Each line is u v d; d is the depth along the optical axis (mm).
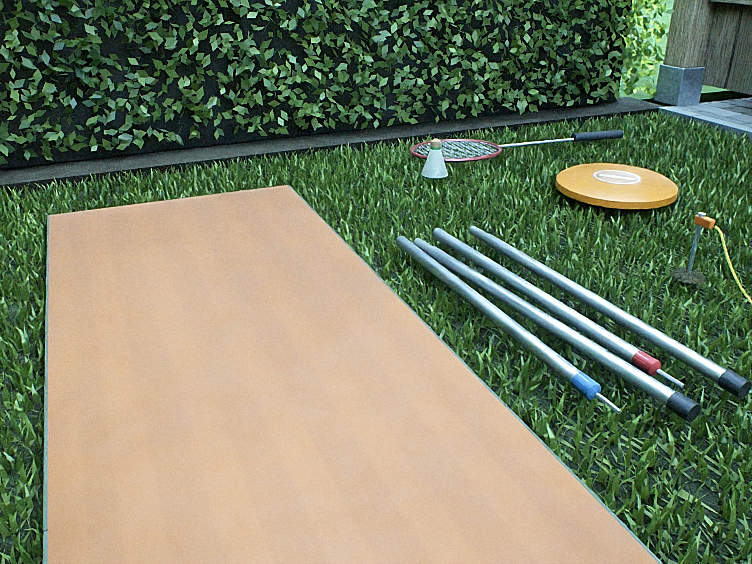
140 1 1707
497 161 1855
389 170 1775
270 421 793
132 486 697
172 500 679
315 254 1221
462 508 671
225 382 863
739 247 1319
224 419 796
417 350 933
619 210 1471
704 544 685
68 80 1675
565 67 2337
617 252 1341
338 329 983
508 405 892
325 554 620
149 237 1290
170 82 1786
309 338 962
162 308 1039
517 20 2185
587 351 929
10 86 1630
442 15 1984
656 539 691
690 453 790
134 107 1760
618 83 2452
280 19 1870
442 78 2154
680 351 921
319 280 1127
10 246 1303
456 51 2127
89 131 1778
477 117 2267
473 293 1067
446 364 904
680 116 2337
